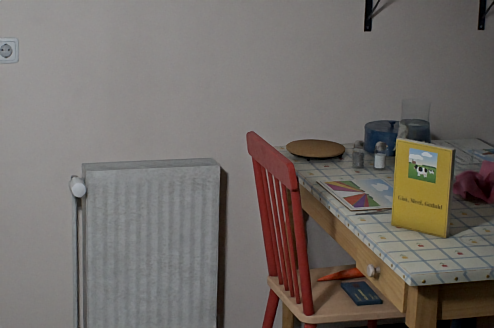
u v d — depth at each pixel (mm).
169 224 3939
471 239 3230
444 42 4159
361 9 4050
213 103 4003
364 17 4058
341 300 3579
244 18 3955
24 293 4005
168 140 3996
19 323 4027
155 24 3884
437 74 4184
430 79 4182
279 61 4024
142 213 3909
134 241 3923
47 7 3781
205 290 4037
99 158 3951
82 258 3991
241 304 4219
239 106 4029
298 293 3534
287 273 3571
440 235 3238
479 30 4182
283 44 4012
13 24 3767
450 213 3226
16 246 3956
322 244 4239
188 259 3988
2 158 3868
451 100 4223
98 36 3846
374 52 4102
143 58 3903
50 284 4020
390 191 3609
